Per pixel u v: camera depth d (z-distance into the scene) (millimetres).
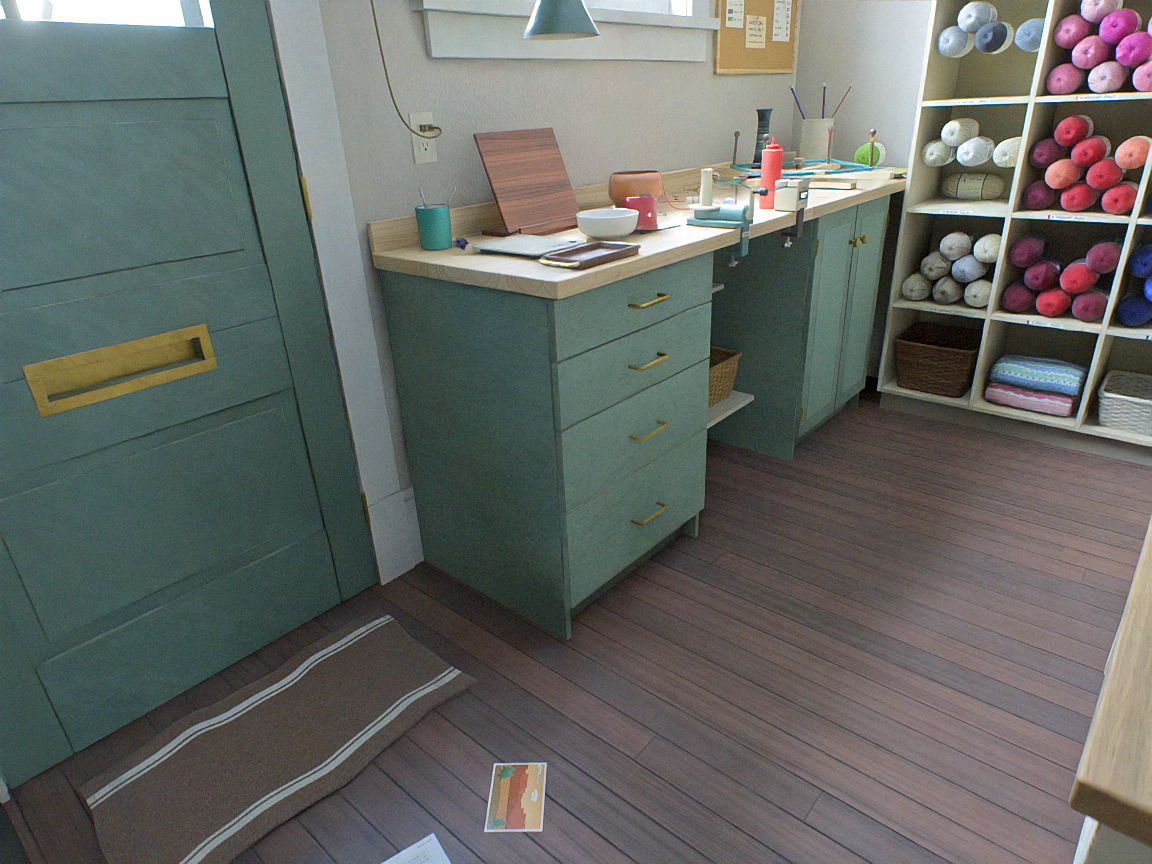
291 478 1705
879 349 3194
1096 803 471
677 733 1476
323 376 1697
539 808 1332
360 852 1269
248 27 1390
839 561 1990
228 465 1581
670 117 2475
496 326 1518
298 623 1816
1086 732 1432
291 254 1565
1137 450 2404
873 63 2839
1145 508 2164
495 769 1415
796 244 2255
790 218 1987
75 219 1262
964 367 2671
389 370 1857
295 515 1738
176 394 1458
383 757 1455
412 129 1664
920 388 2813
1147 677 551
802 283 2286
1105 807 468
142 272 1366
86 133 1243
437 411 1774
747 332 2477
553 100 2052
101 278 1318
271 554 1714
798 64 3025
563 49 2009
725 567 1989
